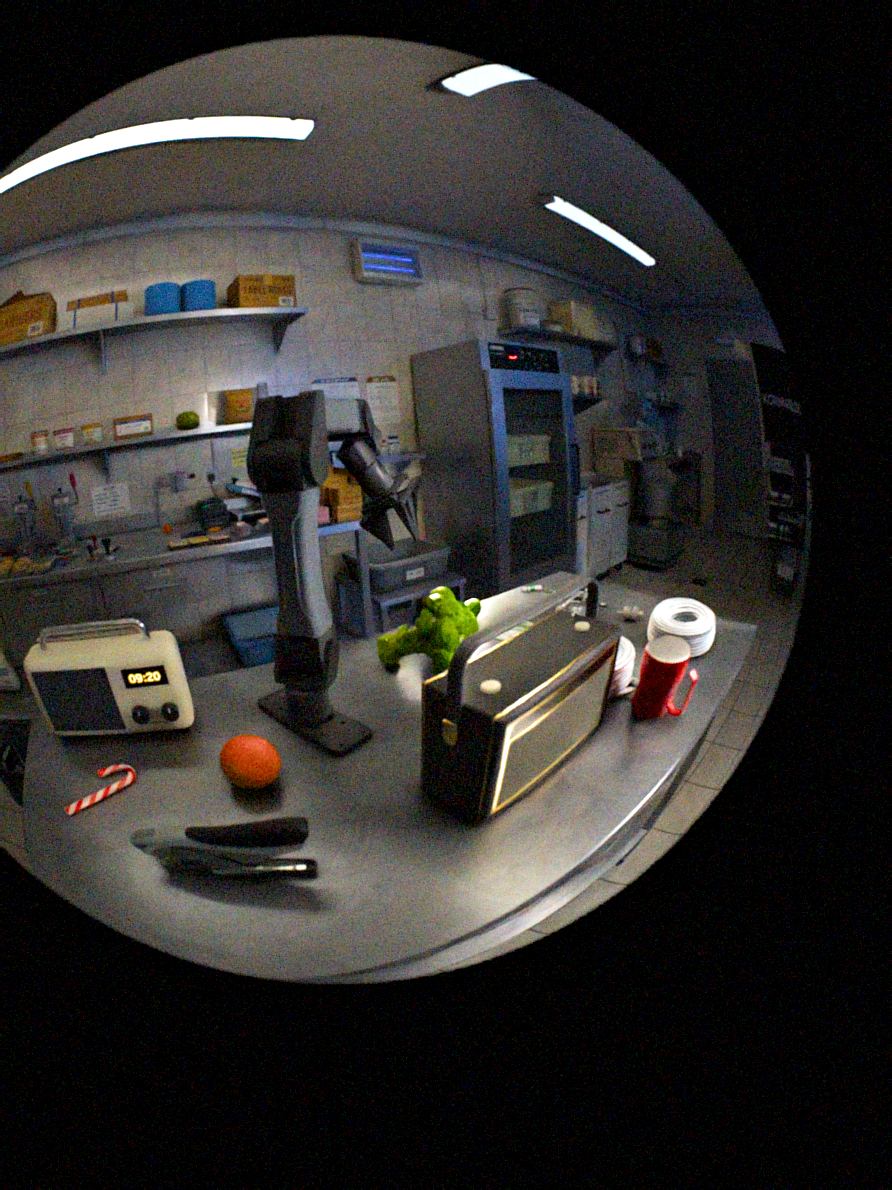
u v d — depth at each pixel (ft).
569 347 11.847
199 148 4.883
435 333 9.868
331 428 2.310
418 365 9.348
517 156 5.286
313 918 0.908
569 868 0.891
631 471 11.720
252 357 8.329
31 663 1.753
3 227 4.608
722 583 8.566
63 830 1.145
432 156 5.793
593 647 1.492
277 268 8.257
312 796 1.602
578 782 1.368
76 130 2.740
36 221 5.202
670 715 1.531
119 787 1.543
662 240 6.994
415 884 1.046
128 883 0.947
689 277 8.839
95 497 7.455
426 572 8.347
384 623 7.771
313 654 2.049
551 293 11.395
